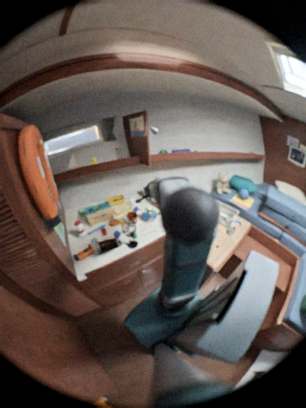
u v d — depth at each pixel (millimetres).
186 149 1163
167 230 189
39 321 355
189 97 1099
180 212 170
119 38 271
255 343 311
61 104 811
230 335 91
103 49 326
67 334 492
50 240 462
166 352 128
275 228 798
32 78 264
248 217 1050
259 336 309
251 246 965
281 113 798
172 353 118
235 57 297
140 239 823
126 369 399
